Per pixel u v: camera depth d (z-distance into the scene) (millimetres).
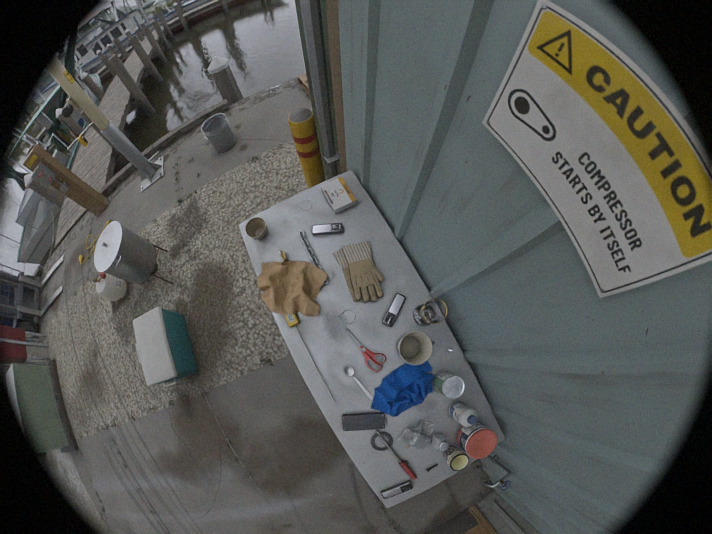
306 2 474
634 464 157
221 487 1346
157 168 2240
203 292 1845
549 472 512
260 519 1264
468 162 459
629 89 90
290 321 945
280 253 965
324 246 1058
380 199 1077
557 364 397
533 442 608
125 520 940
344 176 1161
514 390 659
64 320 1686
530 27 145
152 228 2030
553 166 255
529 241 378
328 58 1028
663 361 137
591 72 120
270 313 1805
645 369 170
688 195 75
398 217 989
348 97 796
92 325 1705
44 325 1625
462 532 1028
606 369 257
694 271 91
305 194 1133
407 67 435
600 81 117
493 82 281
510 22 173
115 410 1454
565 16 95
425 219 781
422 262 980
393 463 799
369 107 684
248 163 2215
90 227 2079
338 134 1133
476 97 334
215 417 1551
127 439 1371
